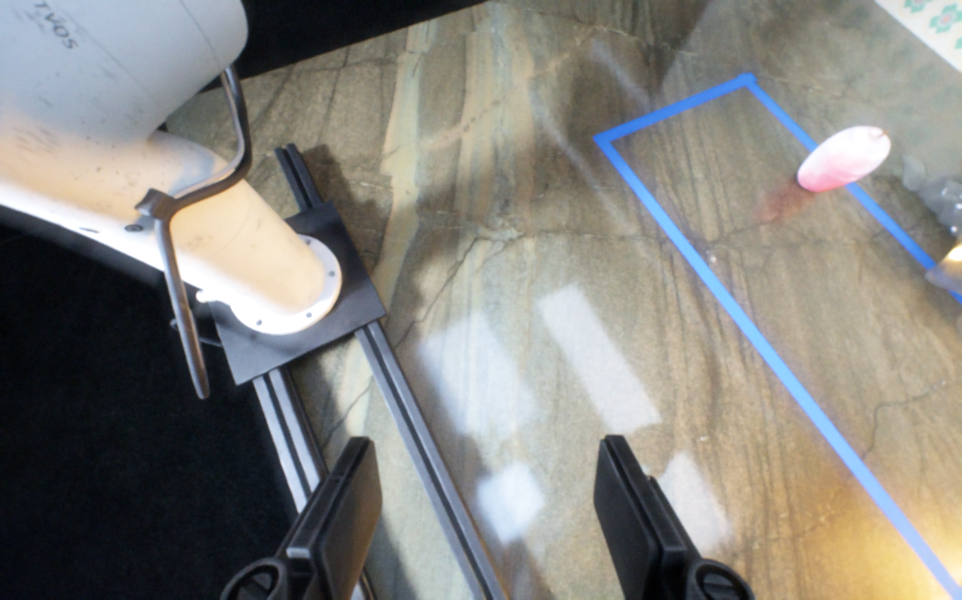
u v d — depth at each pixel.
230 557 1.087
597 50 0.601
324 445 0.391
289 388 0.386
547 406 0.415
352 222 0.478
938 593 0.373
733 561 0.374
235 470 1.162
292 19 1.811
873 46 0.636
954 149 0.568
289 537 0.087
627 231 0.493
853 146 0.452
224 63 0.200
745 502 0.392
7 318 1.280
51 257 1.359
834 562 0.378
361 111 0.537
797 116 0.575
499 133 0.536
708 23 0.635
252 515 1.124
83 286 1.329
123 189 0.181
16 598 1.033
